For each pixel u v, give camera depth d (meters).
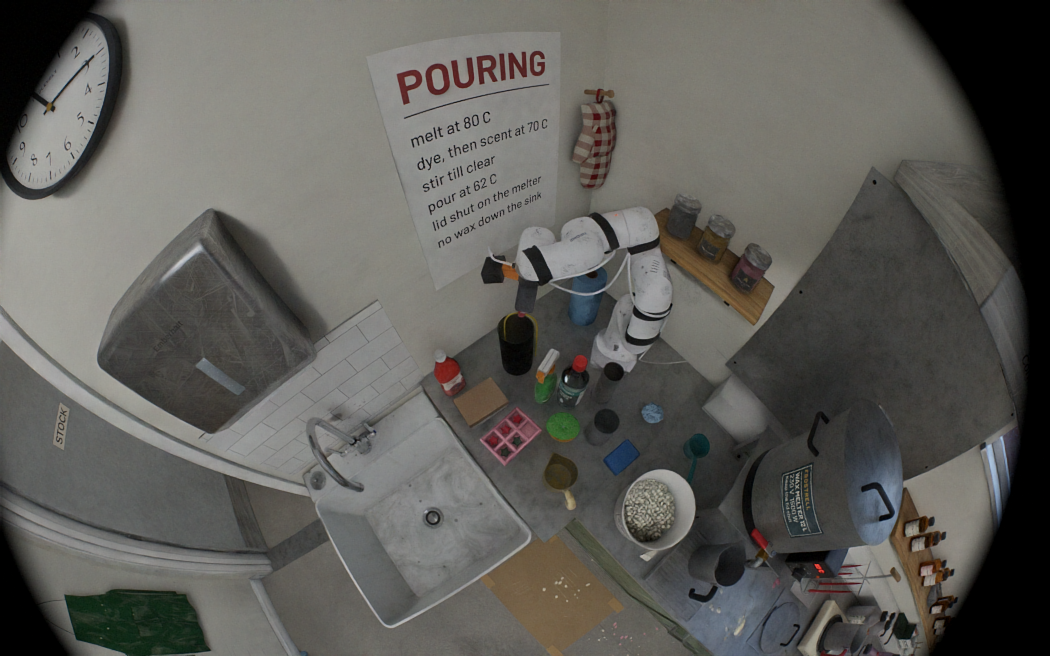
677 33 0.327
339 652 1.016
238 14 0.112
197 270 0.244
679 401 0.873
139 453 0.748
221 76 0.167
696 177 0.559
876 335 0.302
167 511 0.748
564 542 1.404
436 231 0.628
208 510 1.069
